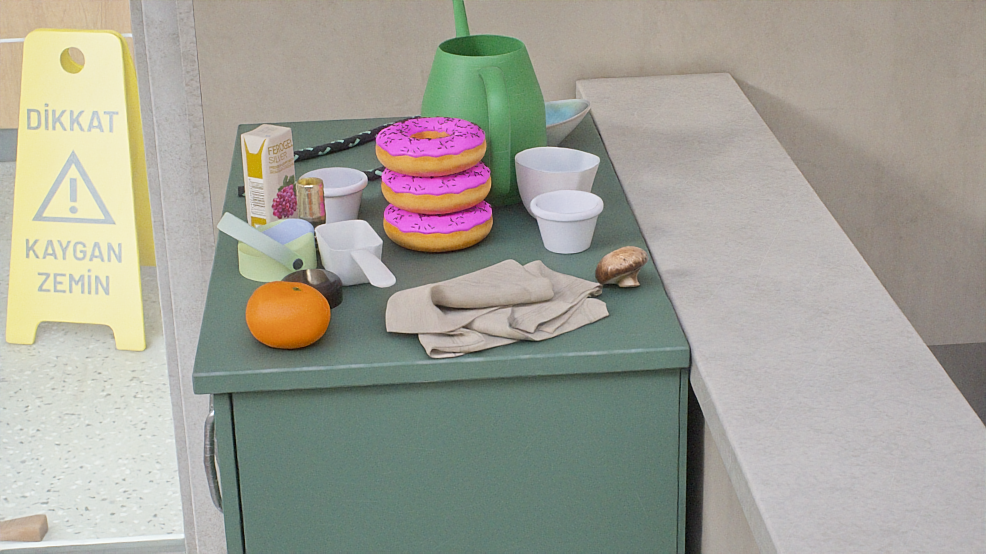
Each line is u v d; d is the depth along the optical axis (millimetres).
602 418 1506
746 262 1656
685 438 1519
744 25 2224
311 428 1489
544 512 1536
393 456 1505
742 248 1689
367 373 1463
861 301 1566
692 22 2218
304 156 1945
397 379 1467
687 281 1618
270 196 1710
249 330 1529
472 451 1509
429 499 1523
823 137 2288
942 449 1311
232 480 1502
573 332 1508
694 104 2120
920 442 1322
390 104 2229
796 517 1226
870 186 2319
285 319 1466
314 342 1503
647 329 1510
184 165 2291
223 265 1669
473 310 1518
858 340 1491
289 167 1720
